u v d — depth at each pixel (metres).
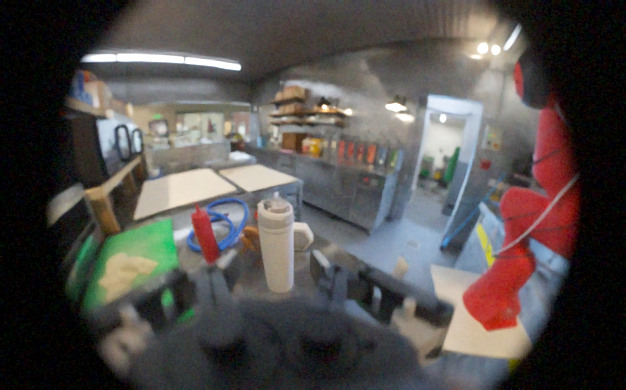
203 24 1.263
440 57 1.335
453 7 0.699
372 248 1.855
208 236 0.373
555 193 0.123
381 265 1.582
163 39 1.277
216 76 3.380
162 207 0.636
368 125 2.376
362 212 2.006
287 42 2.070
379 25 1.374
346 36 1.788
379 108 2.169
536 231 0.168
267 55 2.525
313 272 0.116
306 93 3.025
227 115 7.564
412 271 1.473
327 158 2.376
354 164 2.097
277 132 3.977
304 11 1.276
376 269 0.085
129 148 0.608
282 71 3.307
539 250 0.414
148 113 4.581
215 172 1.335
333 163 2.082
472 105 1.932
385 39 1.668
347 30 1.635
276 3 1.125
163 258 0.361
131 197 0.713
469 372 0.343
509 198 0.249
